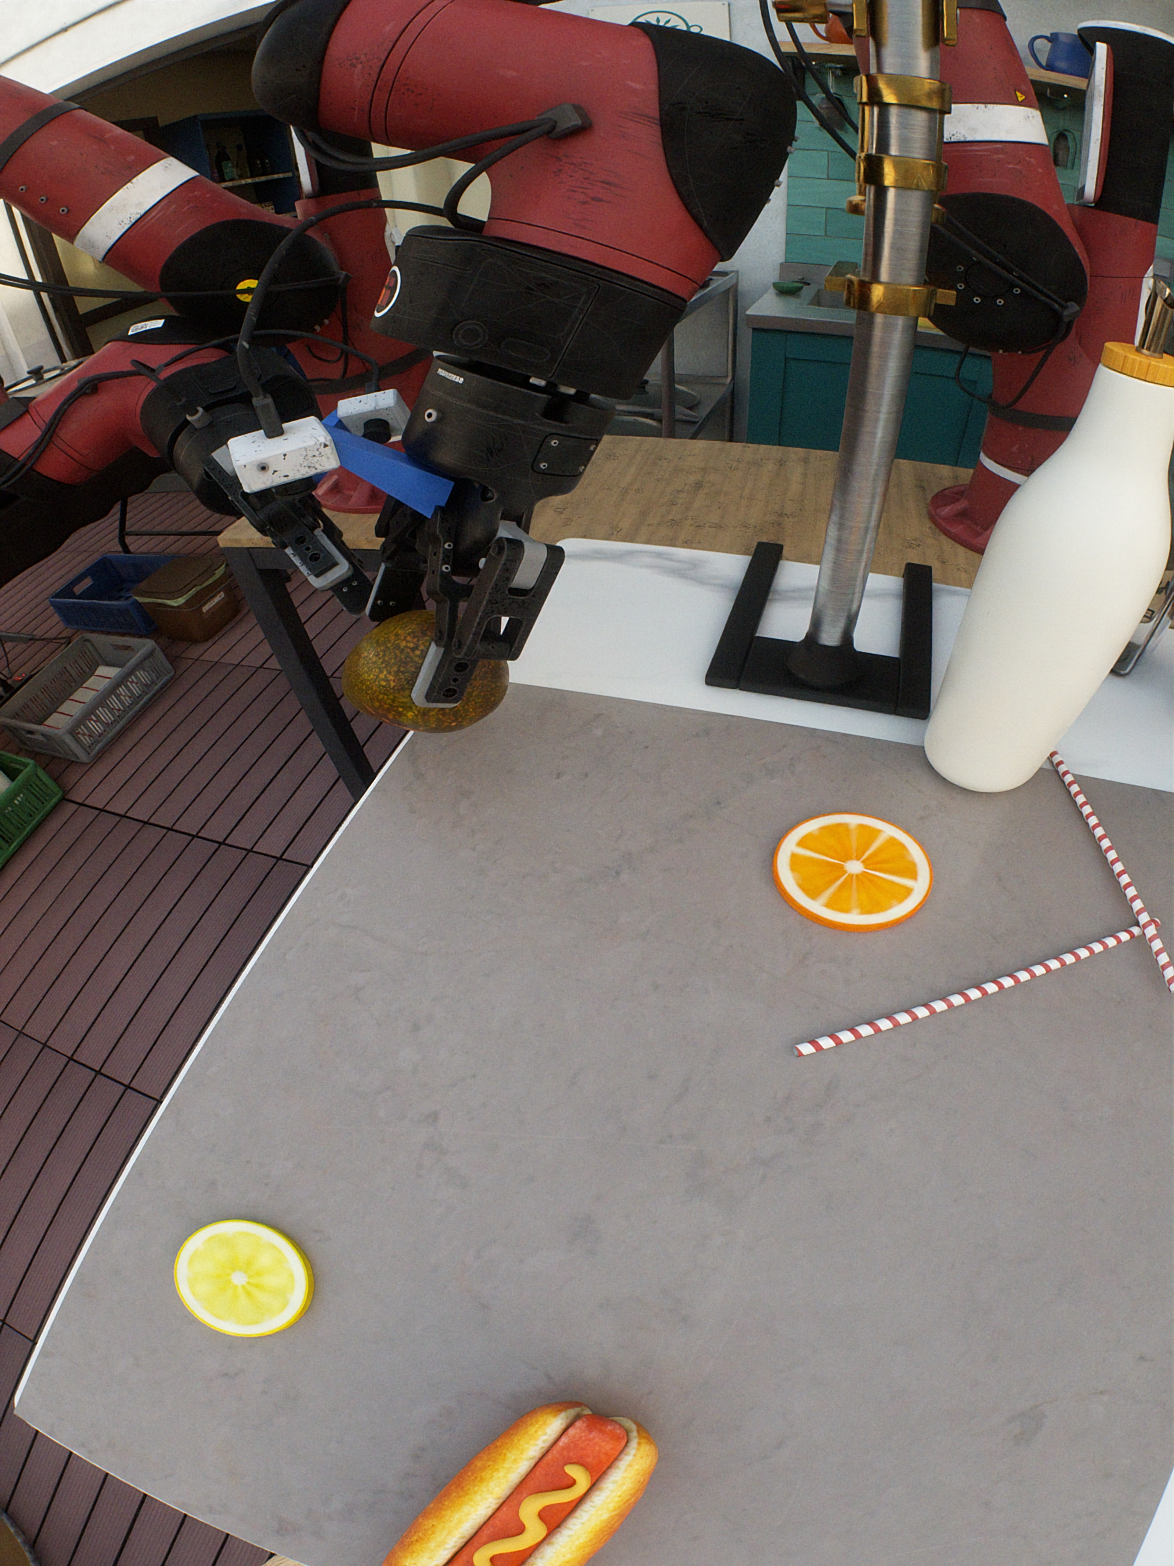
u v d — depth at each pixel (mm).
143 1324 217
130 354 403
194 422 379
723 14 979
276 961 343
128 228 358
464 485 292
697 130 170
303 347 652
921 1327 214
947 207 327
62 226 341
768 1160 270
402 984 334
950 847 370
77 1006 1255
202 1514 151
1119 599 259
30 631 2208
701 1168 270
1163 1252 217
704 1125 282
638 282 217
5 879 1476
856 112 1168
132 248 374
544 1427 169
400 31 136
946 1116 276
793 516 725
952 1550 134
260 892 1435
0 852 1489
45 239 2068
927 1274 230
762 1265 240
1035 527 259
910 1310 220
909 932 338
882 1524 151
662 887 364
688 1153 274
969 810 386
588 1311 230
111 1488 590
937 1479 163
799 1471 175
